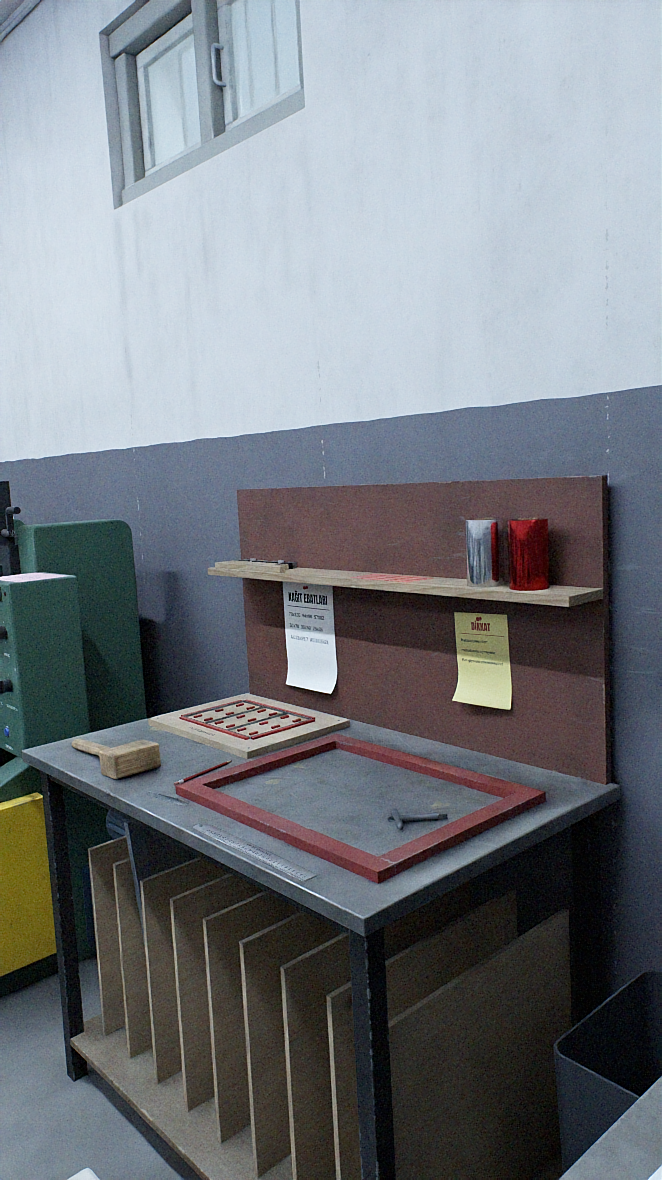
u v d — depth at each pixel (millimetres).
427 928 1900
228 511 2685
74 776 1986
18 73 3348
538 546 1718
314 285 2275
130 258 2924
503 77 1786
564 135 1701
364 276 2139
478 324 1904
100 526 2800
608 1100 1404
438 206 1946
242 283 2497
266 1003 1777
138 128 2931
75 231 3178
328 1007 1542
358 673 2272
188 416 2784
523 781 1803
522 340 1826
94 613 2804
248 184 2423
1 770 2721
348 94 2106
